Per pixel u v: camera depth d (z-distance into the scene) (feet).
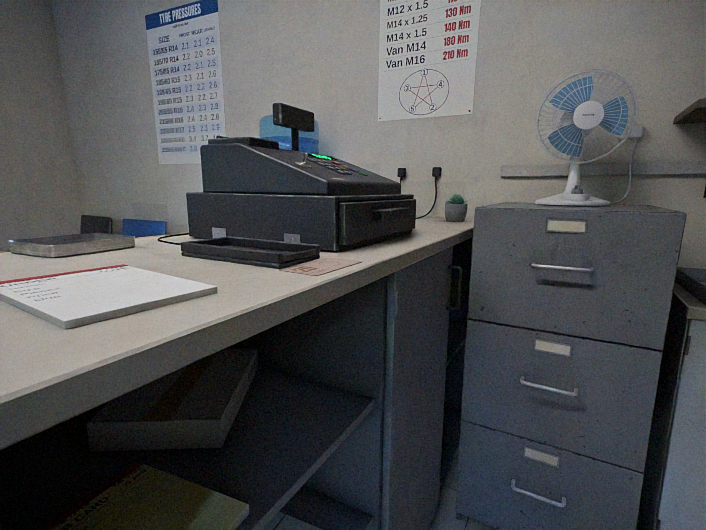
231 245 2.528
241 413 2.541
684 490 3.649
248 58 6.845
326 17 6.035
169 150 8.155
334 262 2.116
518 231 3.507
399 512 3.102
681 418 3.565
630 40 4.392
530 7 4.775
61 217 9.716
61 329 1.113
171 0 7.454
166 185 8.390
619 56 4.456
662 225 3.027
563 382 3.539
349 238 2.491
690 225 4.404
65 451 2.189
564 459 3.647
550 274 3.442
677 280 4.199
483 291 3.739
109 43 8.474
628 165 4.523
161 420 2.168
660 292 3.101
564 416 3.583
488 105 5.158
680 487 3.660
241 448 2.206
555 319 3.483
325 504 3.010
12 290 1.411
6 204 8.799
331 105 6.235
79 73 9.129
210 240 2.397
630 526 3.484
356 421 2.497
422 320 3.132
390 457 2.802
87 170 9.630
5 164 8.721
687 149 4.314
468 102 5.259
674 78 4.274
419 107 5.576
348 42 5.931
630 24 4.372
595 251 3.256
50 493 1.900
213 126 7.476
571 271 3.362
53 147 9.440
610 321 3.289
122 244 2.488
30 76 8.957
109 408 2.284
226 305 1.345
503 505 4.001
